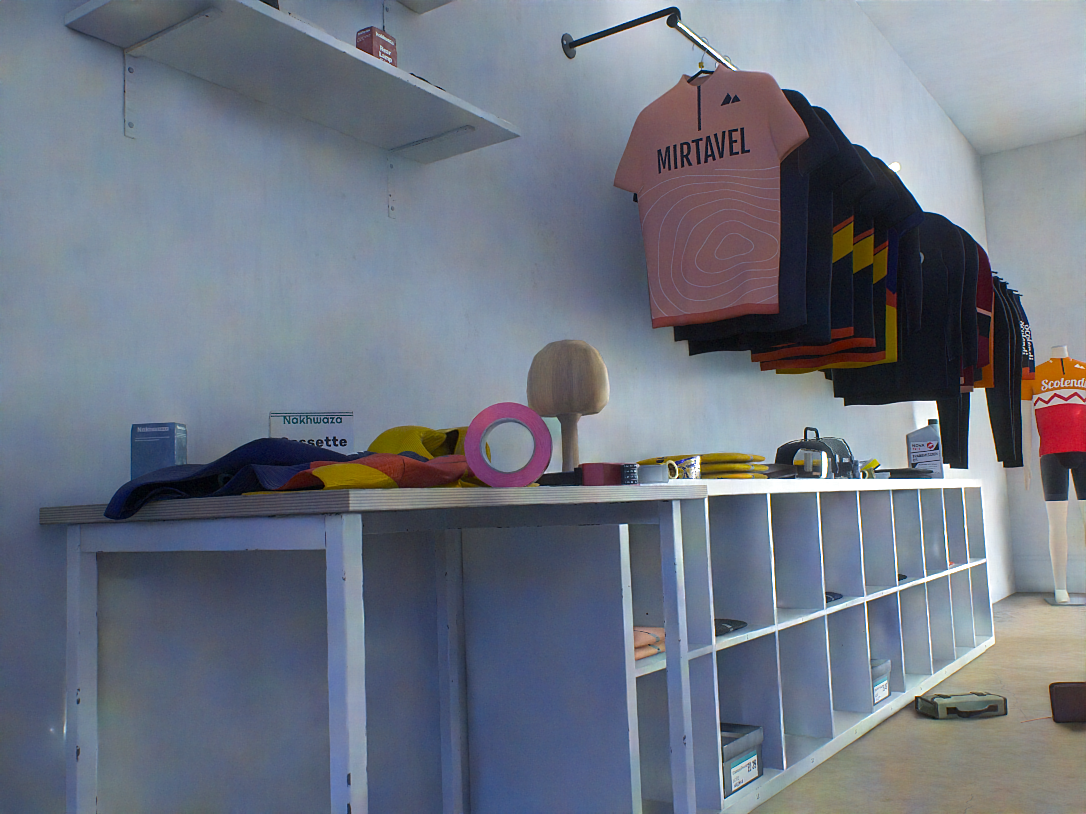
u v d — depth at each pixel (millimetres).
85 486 1484
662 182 2679
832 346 3087
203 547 1253
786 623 2624
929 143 6241
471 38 2374
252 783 1683
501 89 2458
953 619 4414
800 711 2890
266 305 1795
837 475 3301
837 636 3212
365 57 1681
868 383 3873
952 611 4418
